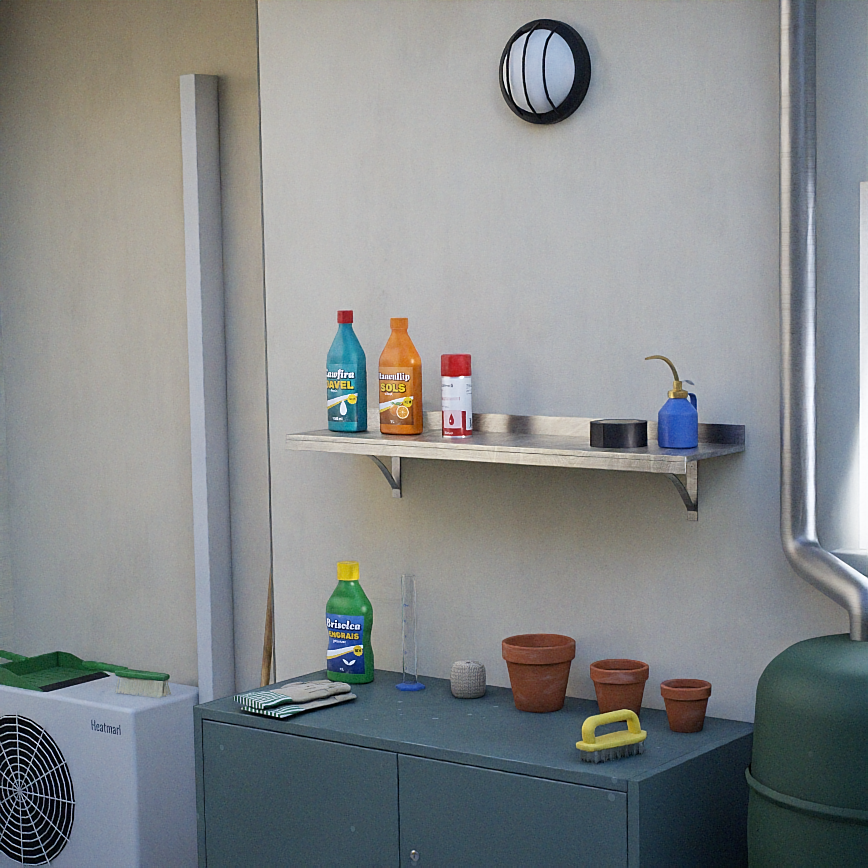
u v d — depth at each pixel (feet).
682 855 12.242
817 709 10.919
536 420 13.972
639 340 13.433
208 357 17.298
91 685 18.001
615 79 13.367
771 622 13.021
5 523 19.356
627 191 13.387
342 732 13.134
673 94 13.113
